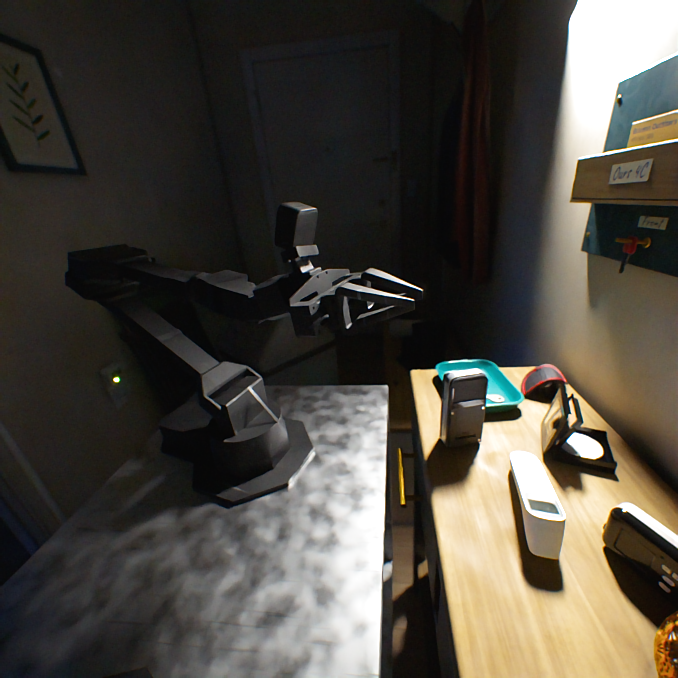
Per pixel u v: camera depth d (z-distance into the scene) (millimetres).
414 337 1324
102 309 1411
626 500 398
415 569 978
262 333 1190
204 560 420
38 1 1183
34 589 403
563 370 691
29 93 1132
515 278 929
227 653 331
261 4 2083
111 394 1430
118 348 1489
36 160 1148
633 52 476
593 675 260
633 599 305
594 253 559
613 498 402
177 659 329
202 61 2235
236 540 442
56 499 1193
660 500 395
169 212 1875
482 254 1124
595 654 271
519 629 290
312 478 532
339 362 2557
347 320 352
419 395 637
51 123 1204
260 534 448
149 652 336
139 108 1665
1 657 342
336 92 2254
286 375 1233
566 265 668
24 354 1102
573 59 622
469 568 340
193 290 450
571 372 661
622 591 311
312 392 771
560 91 670
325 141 2385
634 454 463
